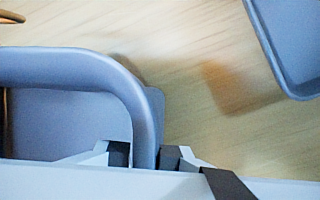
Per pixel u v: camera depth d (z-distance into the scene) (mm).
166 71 235
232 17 219
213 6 222
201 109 232
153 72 238
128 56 242
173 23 230
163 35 233
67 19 252
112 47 245
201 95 230
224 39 222
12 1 264
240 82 222
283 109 217
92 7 246
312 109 212
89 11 247
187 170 106
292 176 220
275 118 219
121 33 242
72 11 250
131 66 242
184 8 227
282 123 218
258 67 218
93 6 245
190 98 233
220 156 231
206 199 62
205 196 64
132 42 240
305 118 213
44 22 258
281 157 220
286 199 66
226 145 229
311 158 215
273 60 183
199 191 66
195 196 63
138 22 237
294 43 207
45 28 258
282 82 183
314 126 212
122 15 240
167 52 234
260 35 184
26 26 263
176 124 238
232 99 225
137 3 236
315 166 215
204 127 232
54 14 255
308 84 203
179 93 235
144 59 239
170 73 235
